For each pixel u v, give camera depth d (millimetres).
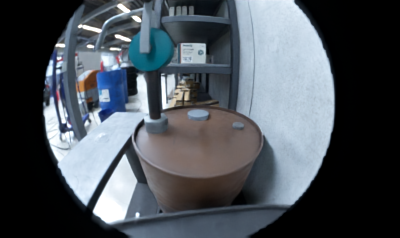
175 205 231
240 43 520
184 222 92
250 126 348
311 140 134
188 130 341
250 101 471
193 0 672
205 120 404
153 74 290
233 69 570
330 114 86
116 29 7196
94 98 2332
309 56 134
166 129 340
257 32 343
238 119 403
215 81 1178
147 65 269
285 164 208
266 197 234
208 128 350
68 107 696
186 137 305
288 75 226
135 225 73
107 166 222
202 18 504
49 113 1695
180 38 1038
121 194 589
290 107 225
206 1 678
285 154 220
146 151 243
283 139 243
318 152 102
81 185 127
